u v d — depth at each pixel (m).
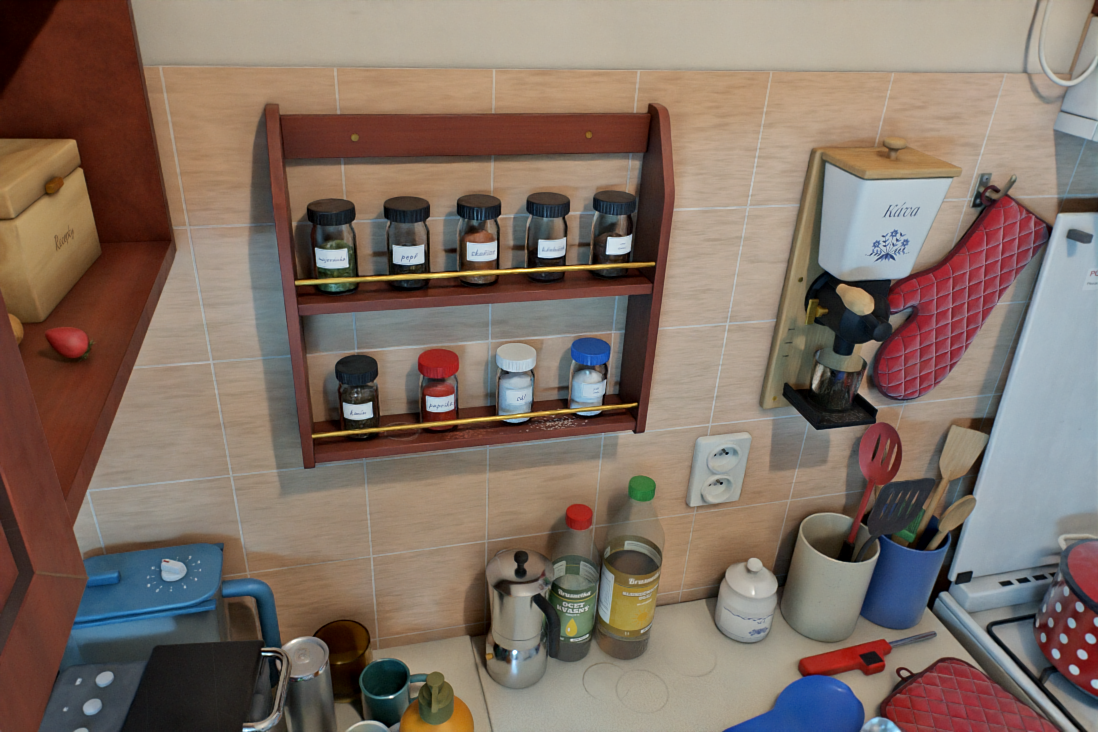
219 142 0.772
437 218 0.862
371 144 0.796
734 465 1.123
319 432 0.923
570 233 0.909
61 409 0.519
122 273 0.712
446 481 1.032
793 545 1.259
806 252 0.983
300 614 1.077
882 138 0.951
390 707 1.003
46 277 0.632
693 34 0.842
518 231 0.892
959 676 1.113
